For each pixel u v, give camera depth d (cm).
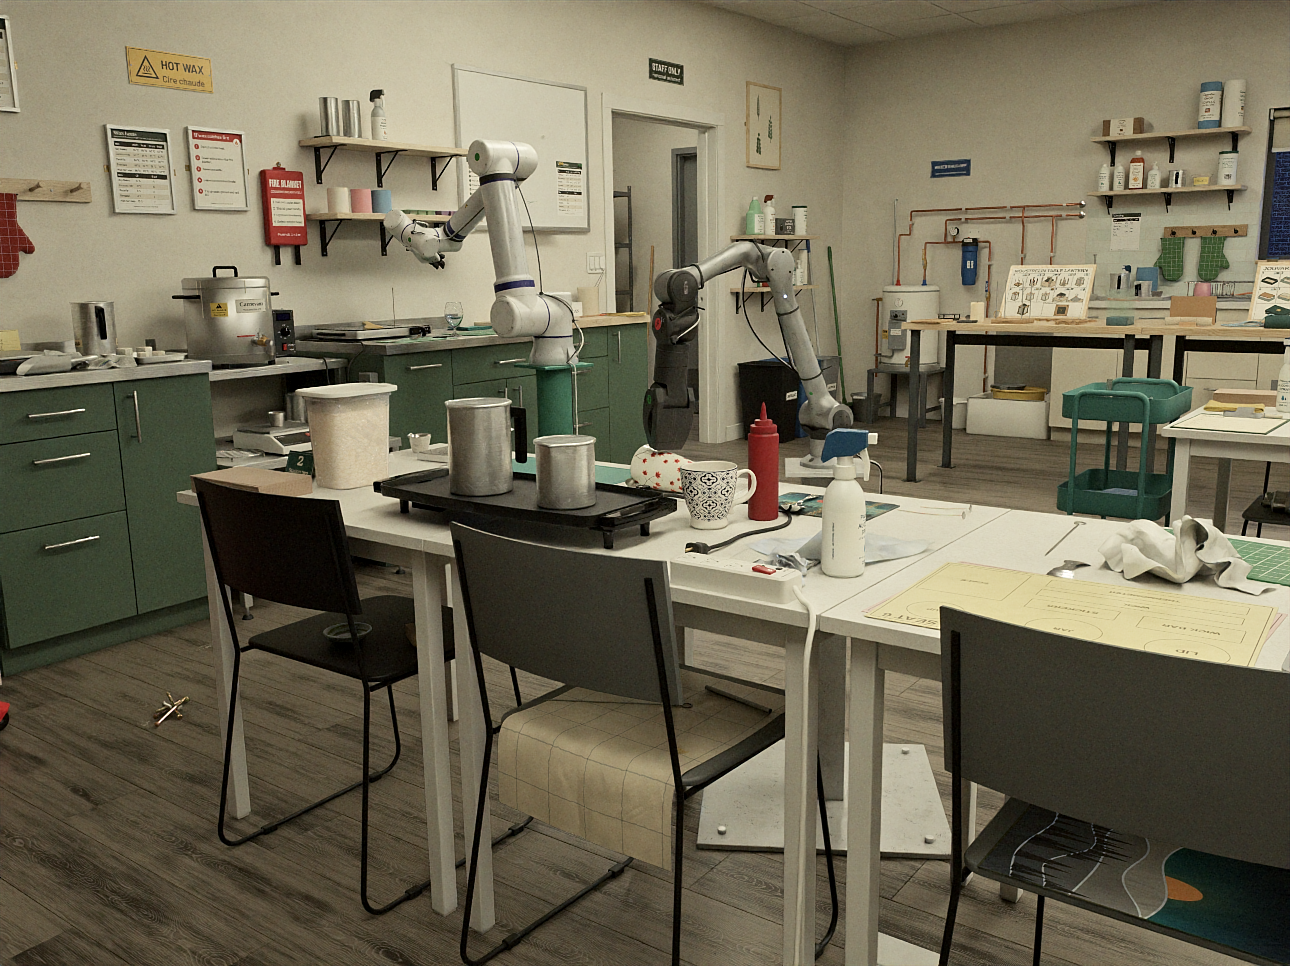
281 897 216.9
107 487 351.0
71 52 388.6
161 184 418.4
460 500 190.5
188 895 218.2
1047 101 756.6
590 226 617.9
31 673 340.8
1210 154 704.0
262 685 327.6
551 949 198.9
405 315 521.0
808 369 231.6
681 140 934.1
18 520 330.3
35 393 330.5
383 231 505.2
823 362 775.6
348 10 478.5
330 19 471.8
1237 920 126.6
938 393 836.7
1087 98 741.4
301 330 473.8
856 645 146.9
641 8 637.5
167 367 360.8
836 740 246.5
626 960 195.4
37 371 330.6
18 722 303.8
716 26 698.8
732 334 750.2
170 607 379.5
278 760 277.4
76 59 390.2
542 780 179.0
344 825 244.5
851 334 871.1
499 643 173.9
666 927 204.9
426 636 198.6
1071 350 714.1
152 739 291.2
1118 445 541.2
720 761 169.4
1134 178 719.7
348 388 238.6
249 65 443.8
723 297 734.5
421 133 517.6
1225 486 352.4
